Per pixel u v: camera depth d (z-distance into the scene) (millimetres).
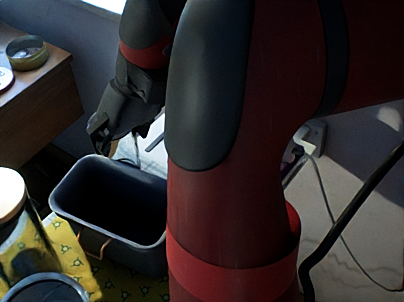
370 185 353
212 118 292
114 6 1336
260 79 279
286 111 286
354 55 279
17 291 801
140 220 941
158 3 651
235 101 283
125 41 713
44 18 1629
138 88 766
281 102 283
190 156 312
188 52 298
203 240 335
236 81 280
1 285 905
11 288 802
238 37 275
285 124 290
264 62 277
